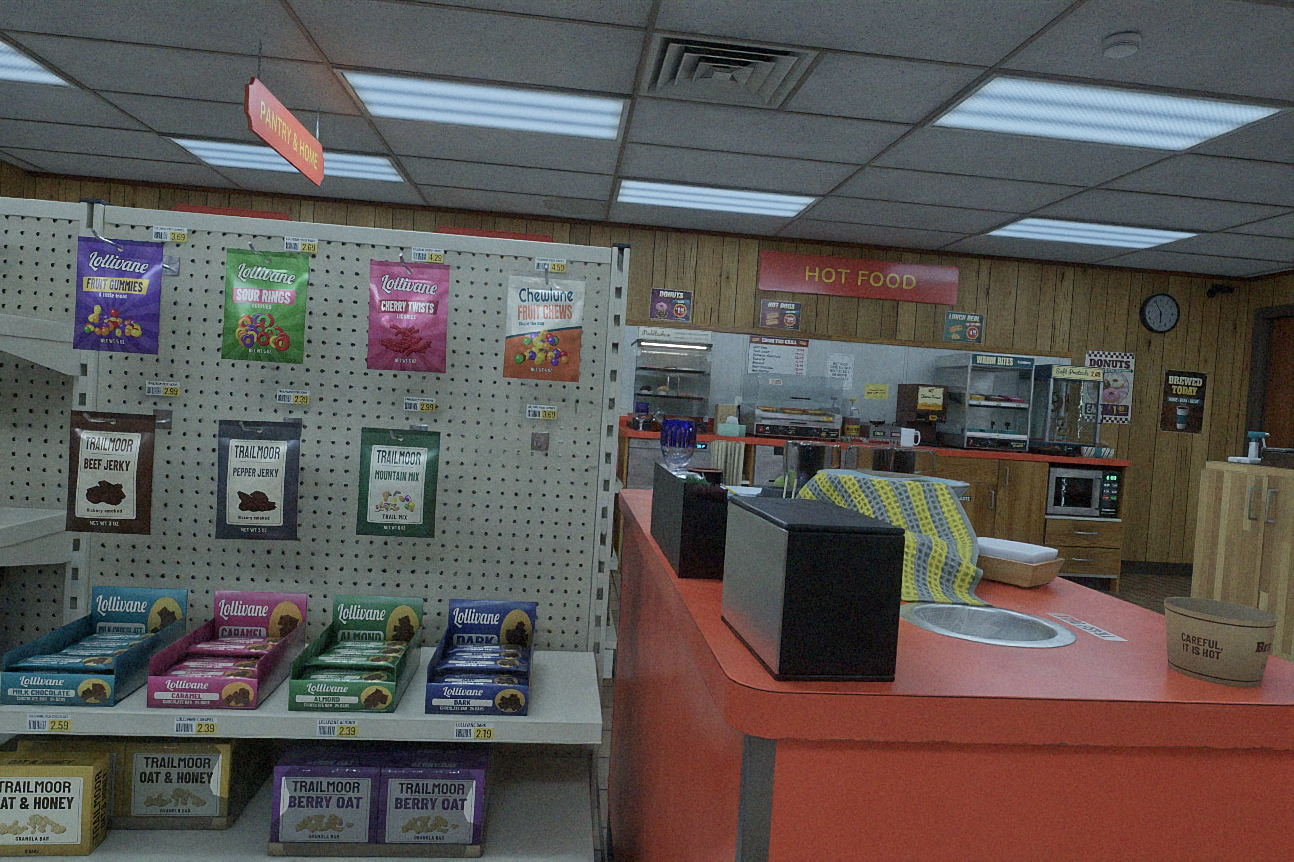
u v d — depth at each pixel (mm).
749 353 5899
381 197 5467
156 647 1245
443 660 1258
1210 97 2977
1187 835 709
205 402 1440
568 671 1397
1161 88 2943
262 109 3068
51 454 1416
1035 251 5854
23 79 3598
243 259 1287
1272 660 825
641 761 1382
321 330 1456
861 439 5516
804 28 2664
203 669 1176
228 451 1290
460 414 1487
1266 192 4113
